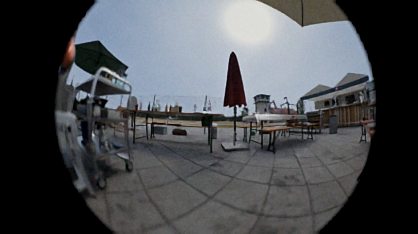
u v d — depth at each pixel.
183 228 0.188
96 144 0.365
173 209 0.332
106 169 0.362
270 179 0.686
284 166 0.874
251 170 0.958
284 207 0.265
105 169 0.350
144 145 1.573
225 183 0.732
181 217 0.278
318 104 4.934
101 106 1.585
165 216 0.246
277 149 1.622
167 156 1.294
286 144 1.862
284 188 0.475
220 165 1.159
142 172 0.664
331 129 1.532
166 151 1.516
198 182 0.734
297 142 1.820
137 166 0.739
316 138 1.662
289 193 0.386
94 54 0.807
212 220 0.284
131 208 0.172
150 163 0.924
